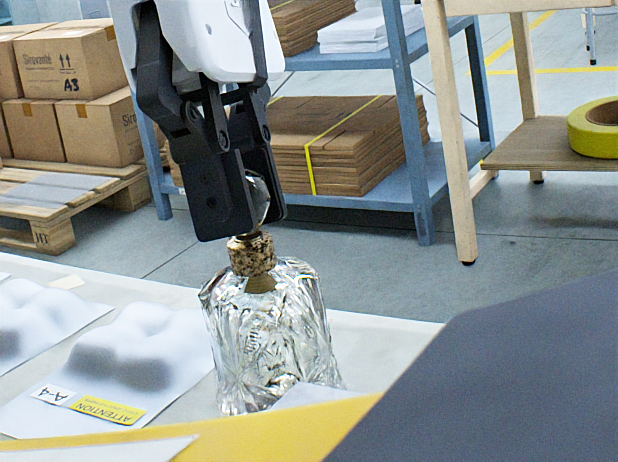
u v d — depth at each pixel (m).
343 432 0.112
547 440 0.069
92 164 3.254
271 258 0.480
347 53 2.479
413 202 2.383
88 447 0.154
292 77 4.509
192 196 0.471
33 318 0.632
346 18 2.633
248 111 0.505
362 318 0.583
